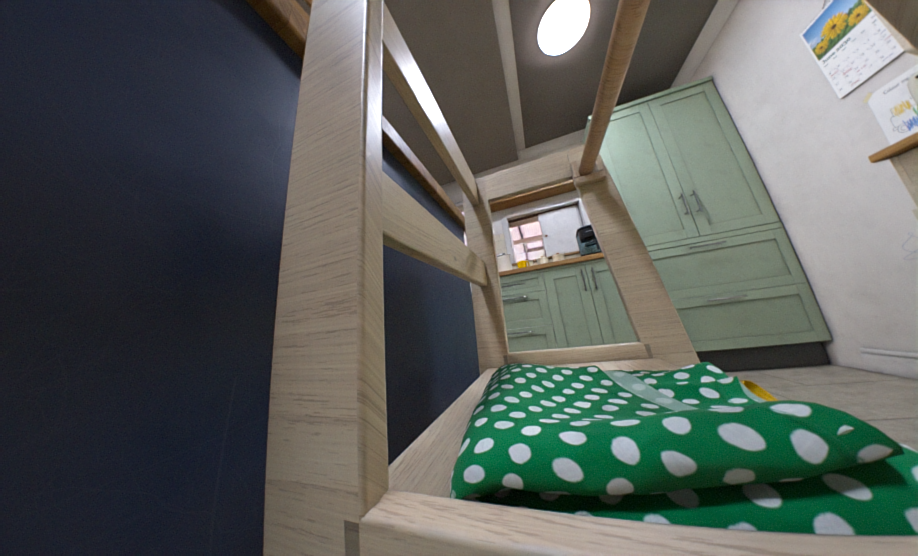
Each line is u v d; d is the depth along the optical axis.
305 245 0.126
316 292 0.117
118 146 0.124
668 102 1.712
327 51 0.157
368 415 0.098
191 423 0.133
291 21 0.236
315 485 0.097
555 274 1.709
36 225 0.095
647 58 1.709
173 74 0.152
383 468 0.101
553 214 2.434
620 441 0.087
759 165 1.442
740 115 1.494
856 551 0.051
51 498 0.086
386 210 0.181
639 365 0.345
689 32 1.553
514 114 2.086
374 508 0.090
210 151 0.167
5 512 0.074
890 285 0.954
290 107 0.241
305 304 0.118
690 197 1.558
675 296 1.492
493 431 0.115
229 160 0.179
